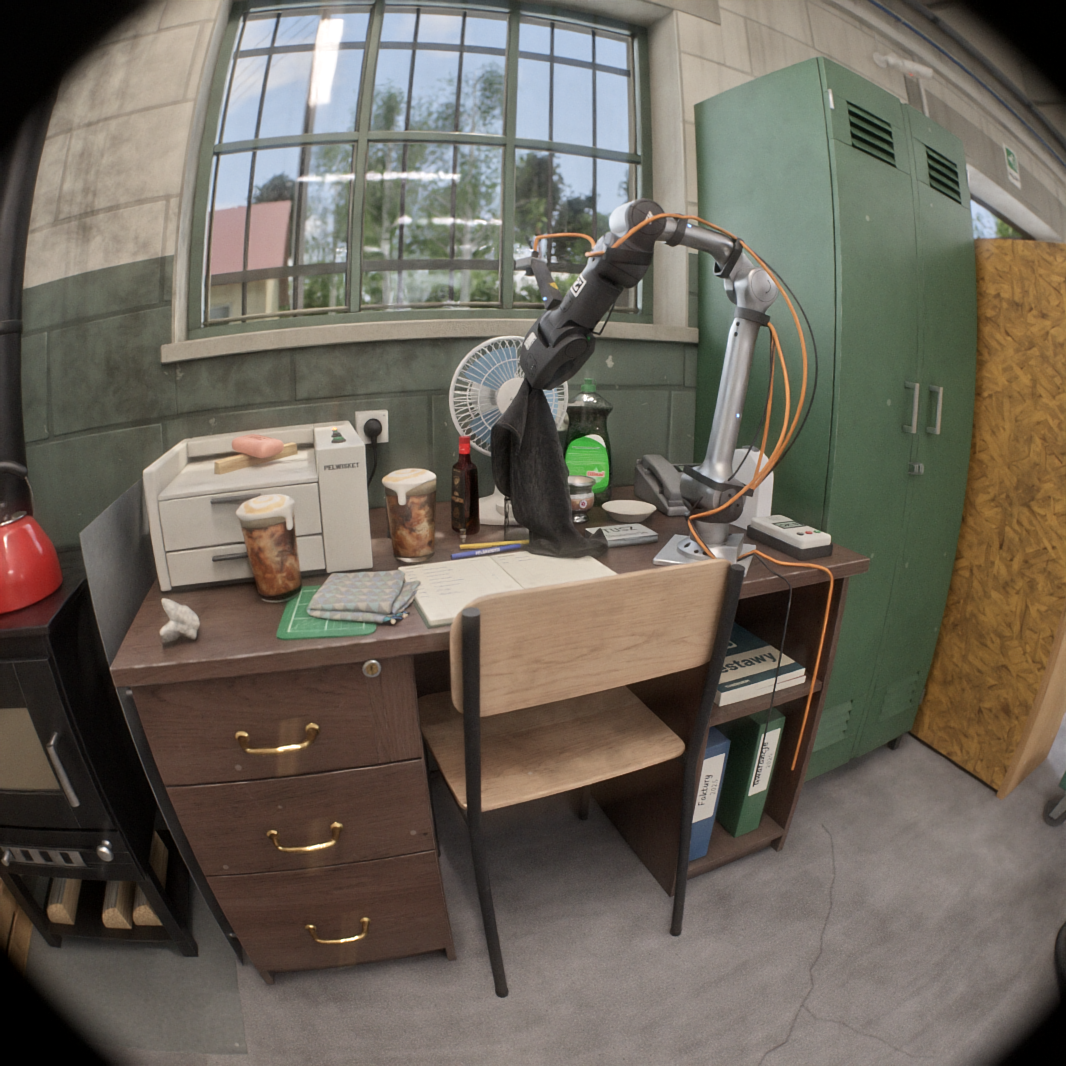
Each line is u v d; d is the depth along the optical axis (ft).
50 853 2.297
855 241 3.380
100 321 3.224
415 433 4.397
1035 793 4.298
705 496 3.235
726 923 3.646
